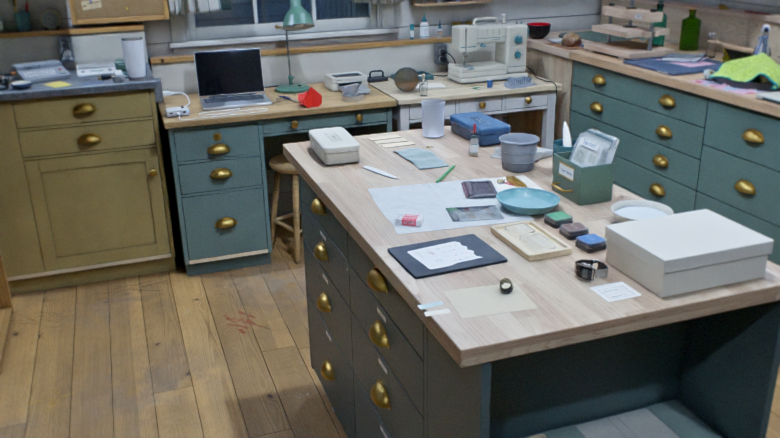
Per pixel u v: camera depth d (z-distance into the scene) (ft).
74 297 11.195
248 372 9.231
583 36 13.874
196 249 11.583
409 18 13.597
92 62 11.647
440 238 5.443
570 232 5.358
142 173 11.275
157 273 11.906
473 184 6.436
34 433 8.204
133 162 11.180
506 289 4.661
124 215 11.393
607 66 11.543
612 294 4.581
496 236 5.456
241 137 11.240
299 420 8.321
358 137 8.024
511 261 5.054
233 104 11.532
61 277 11.467
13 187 10.731
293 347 9.751
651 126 10.901
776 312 4.821
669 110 10.497
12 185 10.718
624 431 5.475
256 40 12.739
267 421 8.316
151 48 12.352
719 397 5.423
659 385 5.742
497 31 12.768
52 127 10.641
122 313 10.701
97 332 10.217
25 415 8.509
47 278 11.404
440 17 13.781
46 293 11.336
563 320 4.303
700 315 4.527
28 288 11.361
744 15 11.438
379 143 7.764
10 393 8.918
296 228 12.020
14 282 11.265
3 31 11.581
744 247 4.597
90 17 11.668
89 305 10.950
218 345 9.835
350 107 11.551
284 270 11.912
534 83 12.692
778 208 8.951
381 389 5.987
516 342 4.137
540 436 5.351
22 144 10.584
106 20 11.737
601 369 5.492
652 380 5.700
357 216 5.882
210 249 11.656
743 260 4.649
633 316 4.354
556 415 5.497
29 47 11.531
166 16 11.999
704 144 9.959
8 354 9.735
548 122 12.852
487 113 12.426
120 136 10.976
